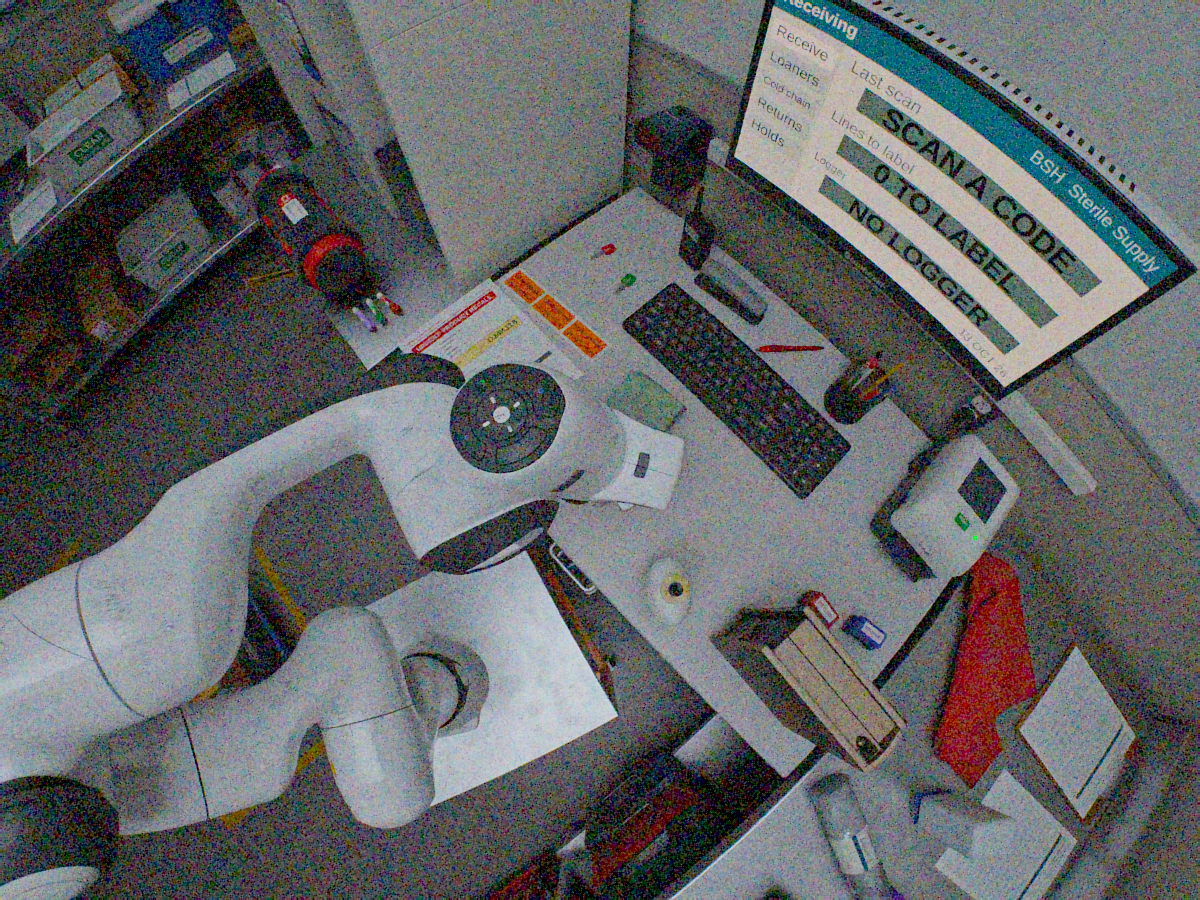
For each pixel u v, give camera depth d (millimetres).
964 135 364
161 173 1780
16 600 188
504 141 738
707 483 823
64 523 1686
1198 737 590
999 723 700
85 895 1189
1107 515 609
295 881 1297
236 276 2063
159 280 1695
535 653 830
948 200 426
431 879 1329
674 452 425
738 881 641
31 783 176
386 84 522
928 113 377
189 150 1884
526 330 909
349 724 447
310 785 1417
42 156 998
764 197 791
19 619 180
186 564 243
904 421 856
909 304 564
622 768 1461
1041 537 766
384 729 457
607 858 961
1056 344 421
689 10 622
